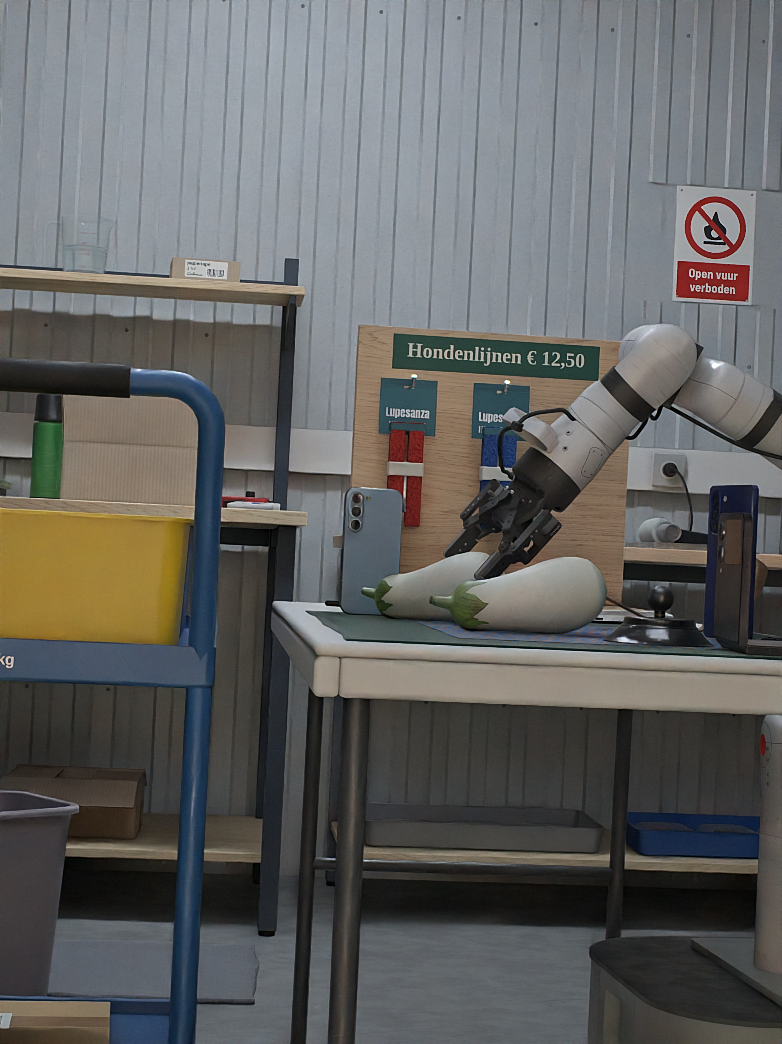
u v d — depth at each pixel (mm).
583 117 4632
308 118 4564
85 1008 2367
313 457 4519
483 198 4609
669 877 4621
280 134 4558
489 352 2571
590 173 4634
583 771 4610
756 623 4654
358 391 2546
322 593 4547
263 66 4560
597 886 4595
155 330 4523
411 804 4348
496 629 1804
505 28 4617
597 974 2367
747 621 1579
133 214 4523
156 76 4528
